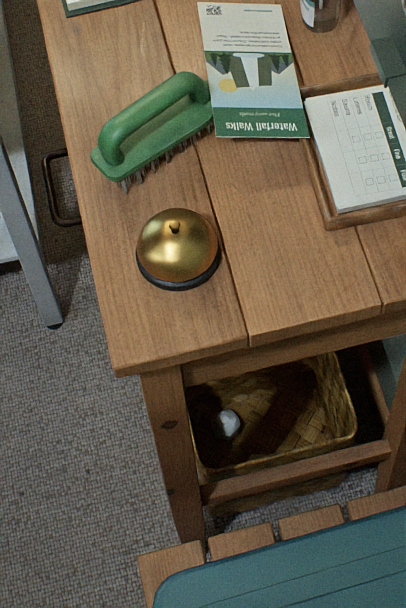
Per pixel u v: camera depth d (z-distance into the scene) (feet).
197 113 3.890
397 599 3.665
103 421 6.384
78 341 6.651
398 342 5.574
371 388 6.275
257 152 3.940
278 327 3.583
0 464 6.266
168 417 4.135
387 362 5.936
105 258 3.731
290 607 3.660
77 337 6.665
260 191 3.855
